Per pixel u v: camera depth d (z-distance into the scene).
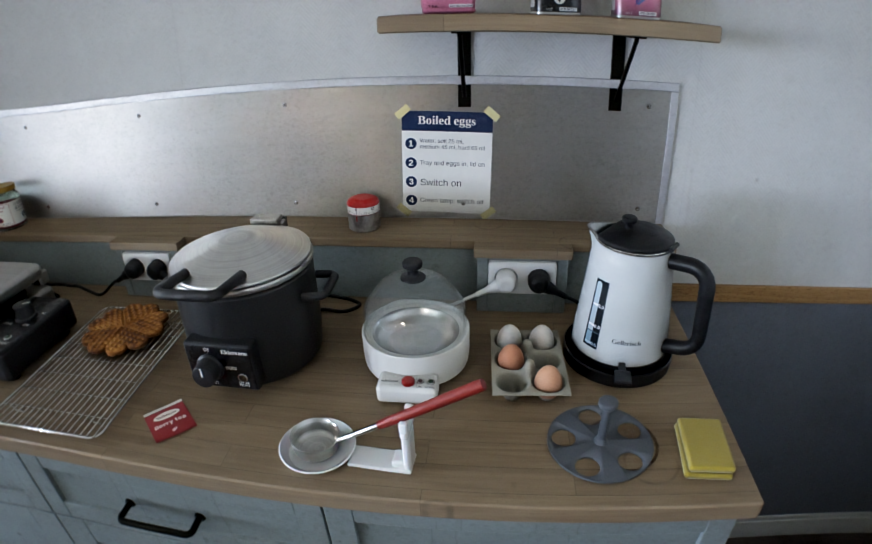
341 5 0.897
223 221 1.080
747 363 1.157
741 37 0.846
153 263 0.995
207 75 0.975
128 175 1.086
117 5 0.919
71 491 0.750
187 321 0.748
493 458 0.672
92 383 0.799
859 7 0.791
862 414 1.198
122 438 0.690
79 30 0.946
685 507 0.582
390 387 0.749
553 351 0.827
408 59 0.933
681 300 1.088
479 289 0.973
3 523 0.842
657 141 0.949
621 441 0.681
